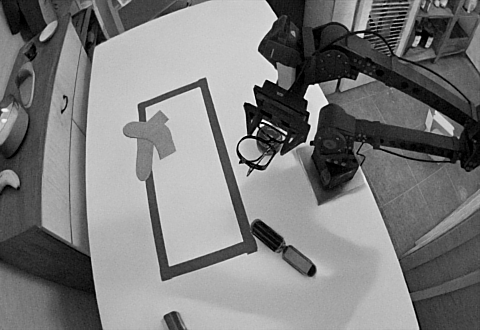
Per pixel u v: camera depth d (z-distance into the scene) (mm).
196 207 703
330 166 647
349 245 640
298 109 440
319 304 586
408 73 395
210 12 1054
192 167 751
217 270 634
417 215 1401
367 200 686
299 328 565
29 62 696
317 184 701
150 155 770
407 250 1321
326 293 596
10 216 487
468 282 675
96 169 765
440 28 1949
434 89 389
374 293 582
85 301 1022
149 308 595
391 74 397
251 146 770
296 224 672
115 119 841
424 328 1026
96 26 1691
